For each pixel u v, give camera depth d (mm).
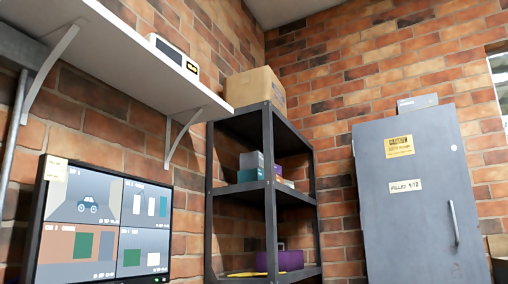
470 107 1812
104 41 833
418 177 1597
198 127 1492
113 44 847
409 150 1643
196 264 1340
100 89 1006
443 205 1523
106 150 996
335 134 2110
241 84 1616
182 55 1211
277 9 2328
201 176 1461
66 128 882
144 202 1008
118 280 881
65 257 752
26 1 692
